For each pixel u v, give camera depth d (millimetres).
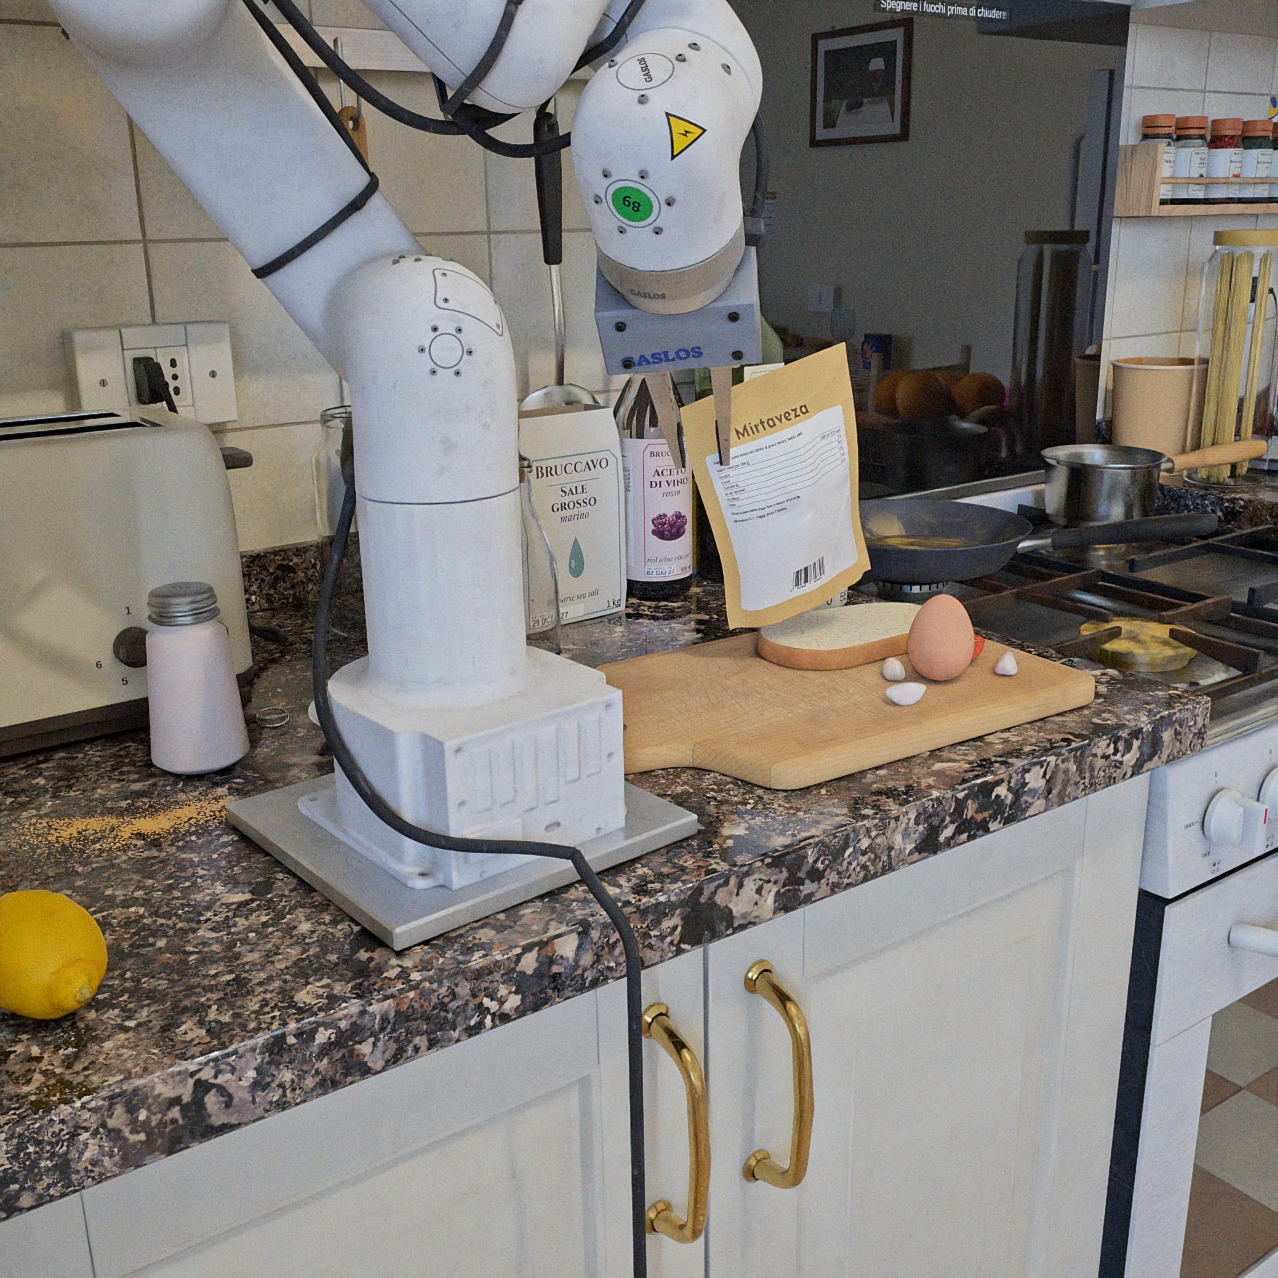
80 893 664
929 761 803
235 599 886
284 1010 562
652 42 638
